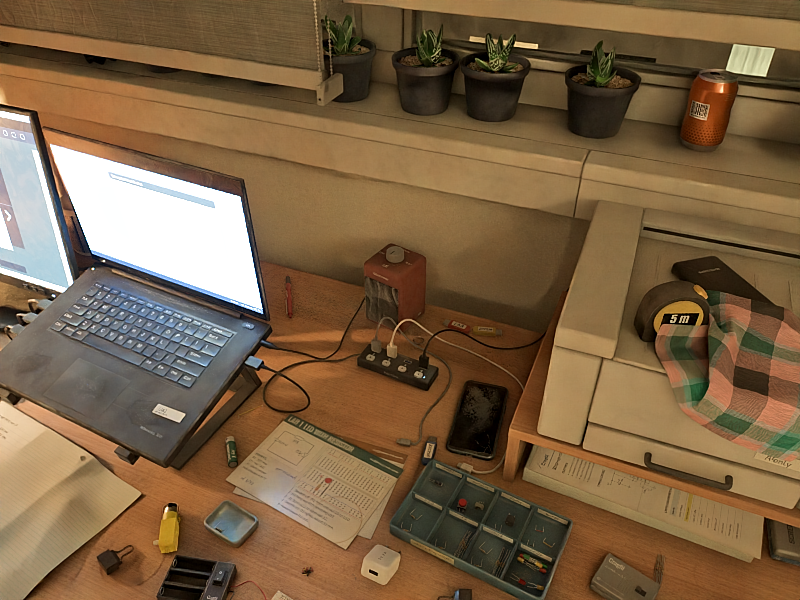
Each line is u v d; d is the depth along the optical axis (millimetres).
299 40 1103
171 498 908
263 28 1118
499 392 1053
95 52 1294
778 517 759
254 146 1259
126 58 1270
